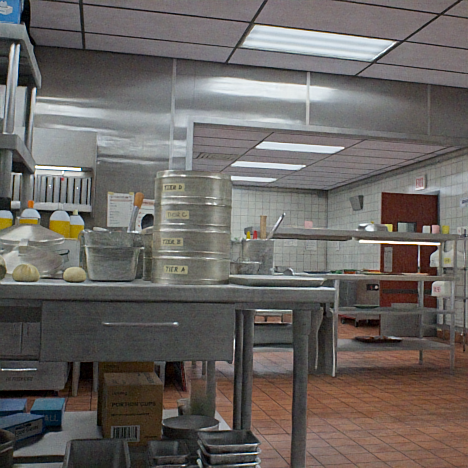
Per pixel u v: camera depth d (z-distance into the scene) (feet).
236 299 5.810
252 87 19.854
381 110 20.886
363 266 40.344
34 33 17.357
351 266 42.267
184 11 15.687
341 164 35.433
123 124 18.787
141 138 18.890
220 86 19.603
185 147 19.199
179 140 19.169
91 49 18.647
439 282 29.262
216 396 16.144
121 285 5.572
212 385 10.849
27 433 8.717
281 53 18.670
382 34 16.924
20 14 8.715
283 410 14.767
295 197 46.700
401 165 35.235
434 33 16.731
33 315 9.031
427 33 16.746
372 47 18.055
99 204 18.454
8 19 8.486
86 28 16.950
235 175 40.859
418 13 15.437
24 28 8.292
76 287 5.471
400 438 12.521
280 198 46.413
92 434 9.057
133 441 8.531
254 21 16.238
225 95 19.621
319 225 47.001
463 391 17.511
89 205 17.420
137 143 18.851
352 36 17.230
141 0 15.057
